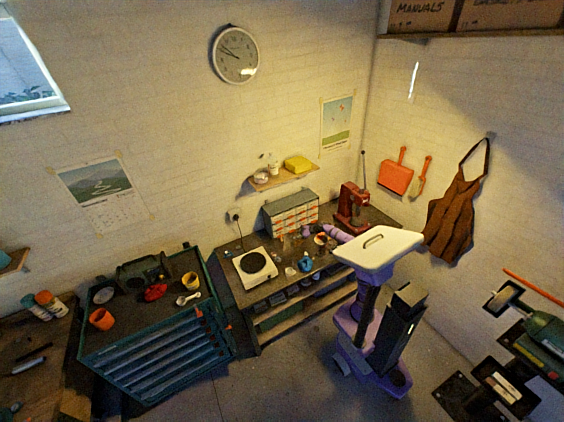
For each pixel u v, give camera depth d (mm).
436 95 1357
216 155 1482
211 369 1795
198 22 1111
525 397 1140
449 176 1448
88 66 1018
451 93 1287
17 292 1358
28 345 1301
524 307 1118
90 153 1179
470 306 1621
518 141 1109
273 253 1760
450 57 1235
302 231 1686
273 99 1466
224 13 1138
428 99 1404
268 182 1599
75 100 1055
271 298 1807
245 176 1656
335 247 1661
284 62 1382
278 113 1528
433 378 1729
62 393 1136
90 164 1201
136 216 1446
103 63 1035
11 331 1378
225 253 1786
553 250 1131
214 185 1582
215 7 1111
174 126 1290
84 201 1274
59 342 1298
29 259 1298
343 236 1437
